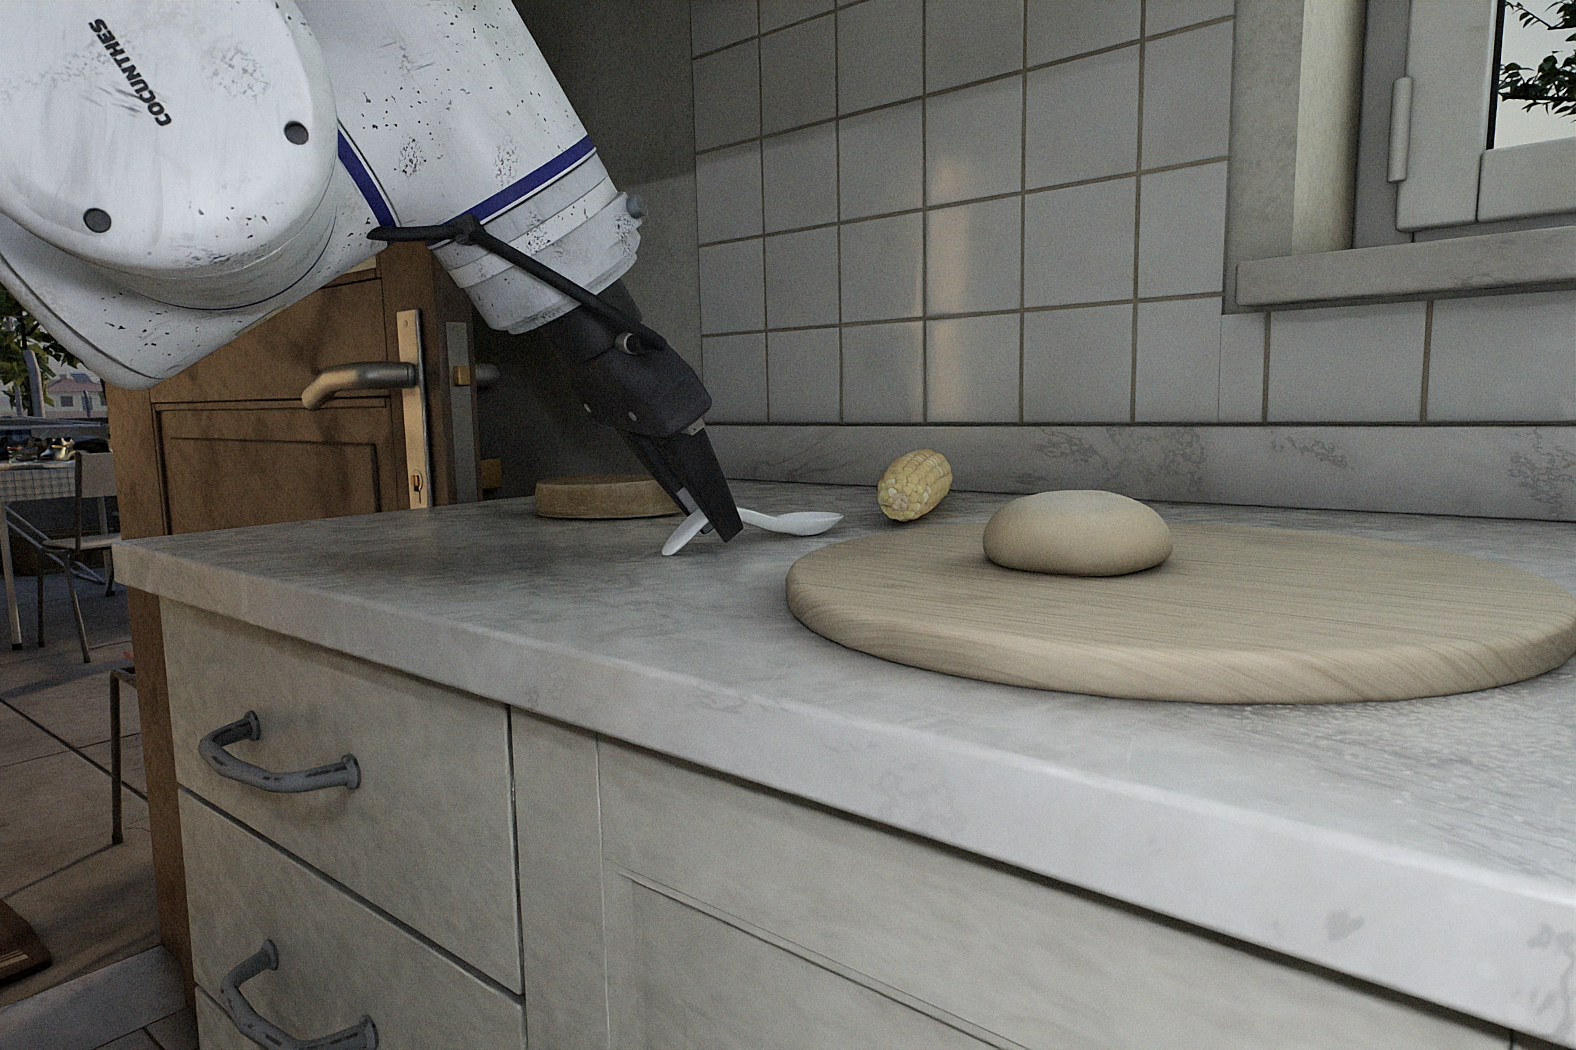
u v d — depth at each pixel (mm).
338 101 424
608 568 543
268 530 745
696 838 367
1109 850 237
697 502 576
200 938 734
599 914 411
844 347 1000
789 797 334
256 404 1244
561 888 427
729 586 484
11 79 260
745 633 387
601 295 517
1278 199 739
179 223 277
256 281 350
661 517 769
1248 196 752
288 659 585
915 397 952
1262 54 736
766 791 341
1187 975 251
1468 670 290
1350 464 707
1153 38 778
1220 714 280
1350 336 711
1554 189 769
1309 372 730
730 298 1094
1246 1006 242
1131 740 261
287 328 1164
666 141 1143
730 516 585
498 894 461
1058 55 827
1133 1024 262
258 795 636
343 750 551
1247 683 285
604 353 524
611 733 358
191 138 276
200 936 734
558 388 1323
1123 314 814
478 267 484
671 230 1153
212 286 330
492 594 478
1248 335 754
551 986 440
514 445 1403
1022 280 869
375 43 429
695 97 1096
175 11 272
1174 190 778
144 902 2032
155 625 1570
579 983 426
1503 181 787
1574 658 330
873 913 316
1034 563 408
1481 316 662
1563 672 315
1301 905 211
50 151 264
